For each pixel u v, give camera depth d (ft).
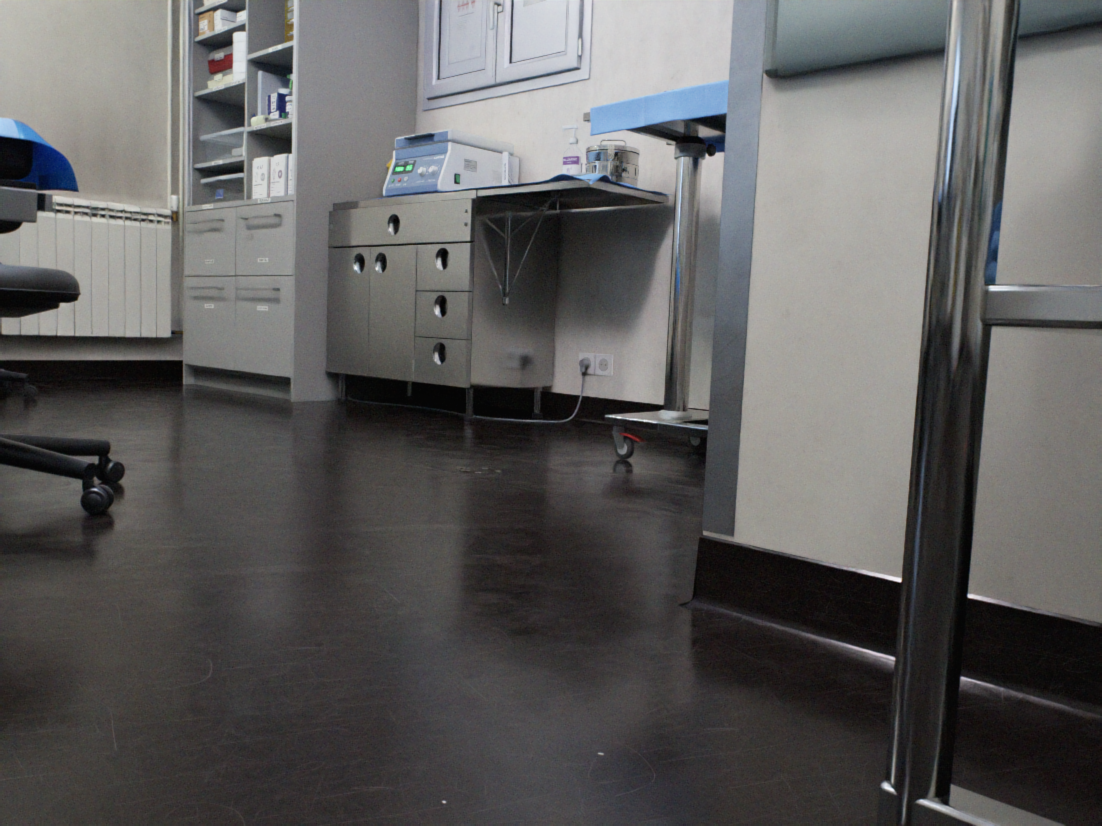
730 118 4.087
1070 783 2.728
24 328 14.212
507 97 12.957
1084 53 3.143
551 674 3.401
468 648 3.633
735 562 4.161
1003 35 1.393
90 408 11.319
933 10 3.406
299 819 2.358
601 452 9.356
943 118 1.450
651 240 11.368
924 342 1.487
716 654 3.684
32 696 3.022
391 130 13.984
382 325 12.455
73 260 14.718
